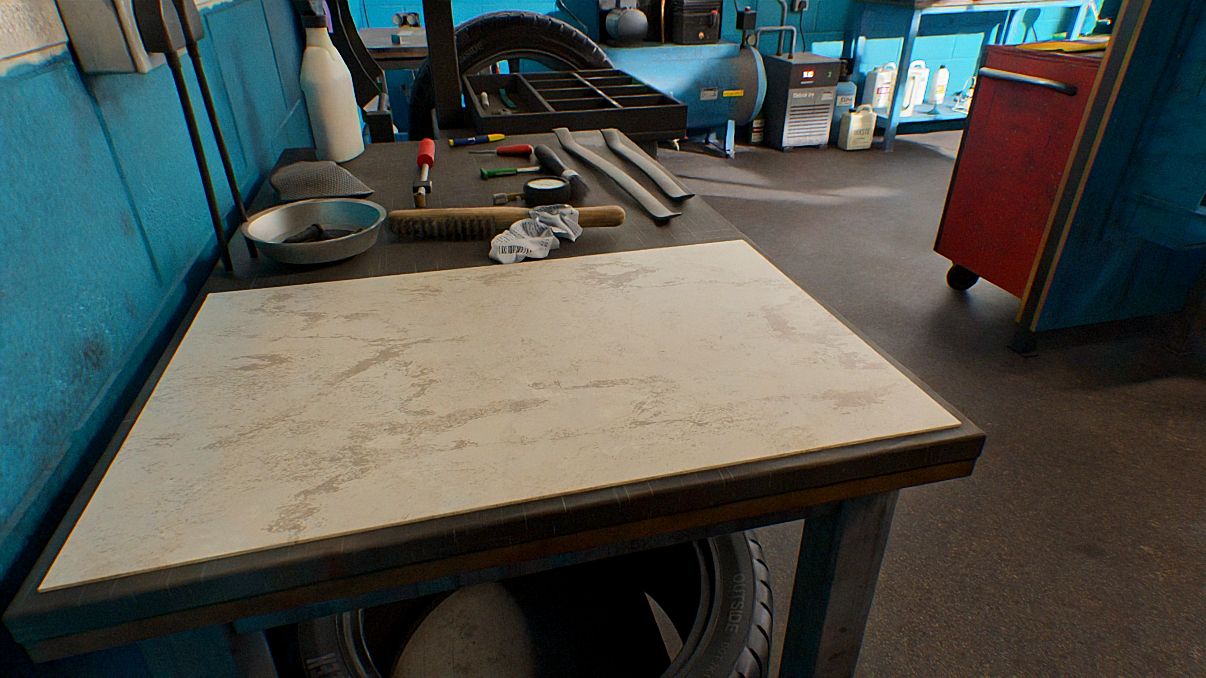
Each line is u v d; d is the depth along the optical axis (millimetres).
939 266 2992
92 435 537
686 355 590
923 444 488
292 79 1571
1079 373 2244
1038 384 2189
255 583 399
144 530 417
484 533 425
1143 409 2072
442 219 831
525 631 1173
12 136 490
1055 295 2224
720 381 554
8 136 485
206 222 858
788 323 639
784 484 470
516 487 446
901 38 4987
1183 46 1893
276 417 515
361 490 445
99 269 581
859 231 3367
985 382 2199
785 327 632
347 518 423
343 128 1118
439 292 701
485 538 427
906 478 500
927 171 4242
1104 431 1979
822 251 3151
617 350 598
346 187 932
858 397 533
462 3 4191
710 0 4174
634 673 1105
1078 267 2191
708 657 826
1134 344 2403
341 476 457
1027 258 2313
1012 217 2351
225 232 928
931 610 1451
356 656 852
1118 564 1561
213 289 715
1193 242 1933
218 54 1015
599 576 1273
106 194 611
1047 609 1456
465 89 1729
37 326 486
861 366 573
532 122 1419
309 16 1053
